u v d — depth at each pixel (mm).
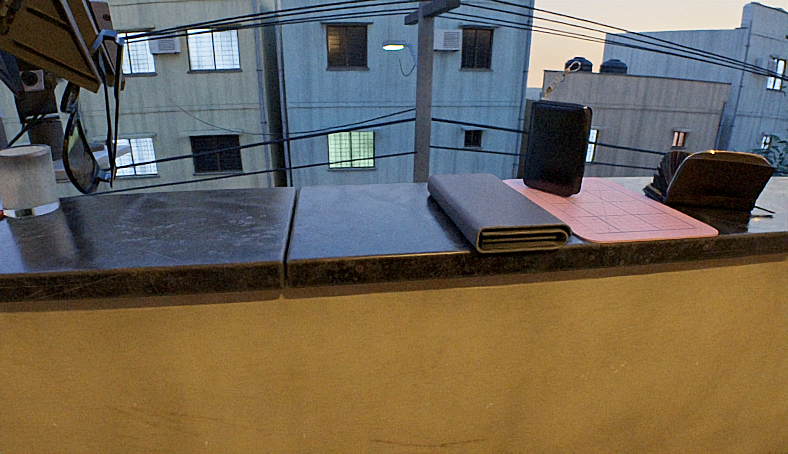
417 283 425
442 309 441
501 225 384
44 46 274
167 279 365
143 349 410
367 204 525
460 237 426
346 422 482
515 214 413
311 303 416
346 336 437
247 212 494
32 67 381
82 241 411
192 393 438
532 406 515
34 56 273
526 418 522
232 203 526
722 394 574
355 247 402
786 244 457
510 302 450
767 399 605
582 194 564
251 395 449
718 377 556
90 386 418
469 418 507
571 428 543
